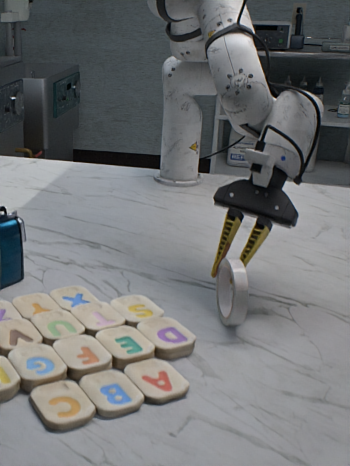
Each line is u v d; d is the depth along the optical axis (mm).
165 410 749
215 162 3399
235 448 681
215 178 1585
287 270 1083
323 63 3451
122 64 3914
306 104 920
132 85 3943
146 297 979
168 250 1184
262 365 825
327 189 1476
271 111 961
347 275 1055
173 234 1255
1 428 733
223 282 952
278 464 654
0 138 2844
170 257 1154
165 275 1086
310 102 920
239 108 942
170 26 1380
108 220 1341
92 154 4232
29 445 704
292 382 786
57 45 4029
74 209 1412
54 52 4056
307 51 3030
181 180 1539
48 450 695
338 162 3530
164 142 1532
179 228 1283
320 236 1215
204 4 1059
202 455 675
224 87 946
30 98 3412
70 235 1272
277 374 804
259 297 998
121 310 944
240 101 932
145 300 970
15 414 756
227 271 939
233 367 824
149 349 838
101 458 679
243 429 710
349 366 810
